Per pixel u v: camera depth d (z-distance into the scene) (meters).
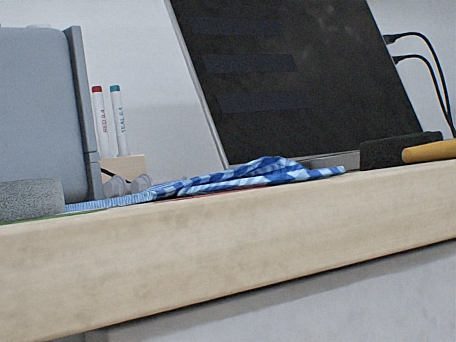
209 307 0.256
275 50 0.864
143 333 0.239
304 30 0.908
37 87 0.590
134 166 0.937
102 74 1.060
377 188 0.282
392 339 0.310
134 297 0.215
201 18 0.818
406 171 0.294
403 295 0.317
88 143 0.613
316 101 0.867
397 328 0.313
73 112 0.608
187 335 0.249
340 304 0.294
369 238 0.277
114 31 1.080
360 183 0.277
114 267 0.212
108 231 0.212
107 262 0.211
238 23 0.848
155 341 0.242
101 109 0.933
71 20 1.039
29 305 0.196
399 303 0.315
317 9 0.939
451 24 1.581
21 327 0.194
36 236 0.199
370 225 0.278
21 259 0.195
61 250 0.202
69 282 0.203
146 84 1.103
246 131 0.787
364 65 0.945
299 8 0.920
